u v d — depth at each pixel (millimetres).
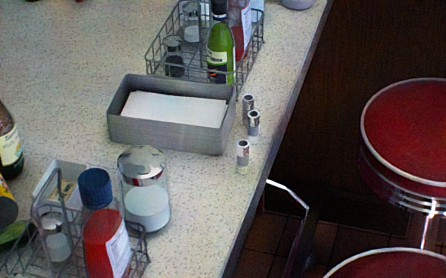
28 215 1283
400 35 2031
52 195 1293
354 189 2403
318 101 2234
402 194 1734
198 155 1379
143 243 1239
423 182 1689
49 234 1155
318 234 2461
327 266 2370
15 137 1299
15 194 1317
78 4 1723
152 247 1233
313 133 2311
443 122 1813
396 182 1730
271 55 1579
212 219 1273
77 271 1171
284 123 1473
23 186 1330
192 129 1347
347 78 2159
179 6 1652
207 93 1436
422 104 1857
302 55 1578
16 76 1546
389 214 2408
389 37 2043
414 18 1989
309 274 2350
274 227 2484
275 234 2464
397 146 1753
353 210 2438
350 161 2339
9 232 1207
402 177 1713
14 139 1298
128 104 1428
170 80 1434
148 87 1455
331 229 2474
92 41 1623
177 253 1224
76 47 1610
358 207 2425
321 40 2107
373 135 1787
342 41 2091
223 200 1302
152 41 1619
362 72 2134
